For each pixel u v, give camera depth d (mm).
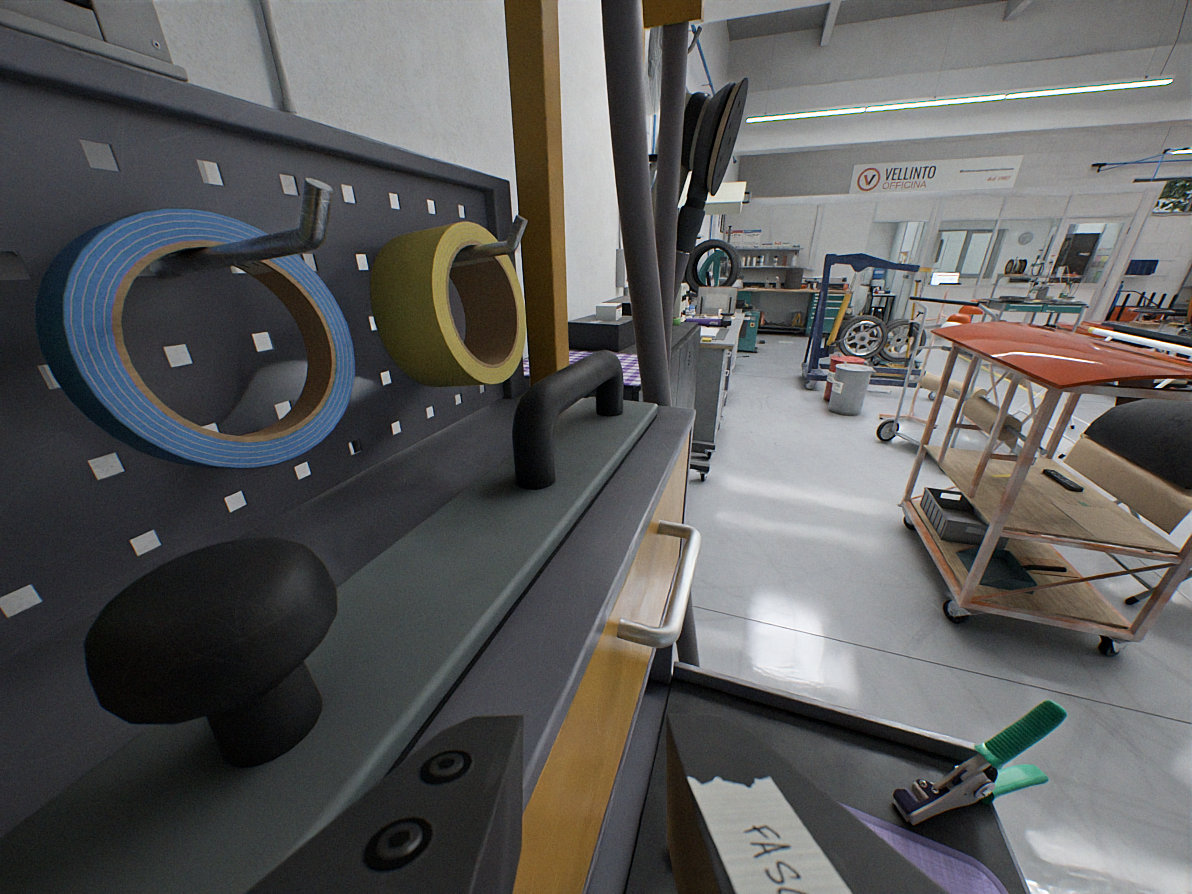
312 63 865
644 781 468
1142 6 5077
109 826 103
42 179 153
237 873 95
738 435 3943
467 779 69
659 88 2909
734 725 84
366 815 62
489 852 60
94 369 144
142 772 114
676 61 530
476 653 159
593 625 177
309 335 224
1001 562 2024
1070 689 1619
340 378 227
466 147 1322
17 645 161
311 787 110
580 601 189
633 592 253
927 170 9764
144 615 92
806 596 2065
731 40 6365
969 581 1778
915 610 1983
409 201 308
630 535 234
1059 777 1345
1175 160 8477
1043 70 5451
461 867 54
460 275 328
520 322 338
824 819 62
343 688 136
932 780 462
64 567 170
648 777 471
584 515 253
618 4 332
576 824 196
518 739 82
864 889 51
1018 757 1399
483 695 149
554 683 153
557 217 423
